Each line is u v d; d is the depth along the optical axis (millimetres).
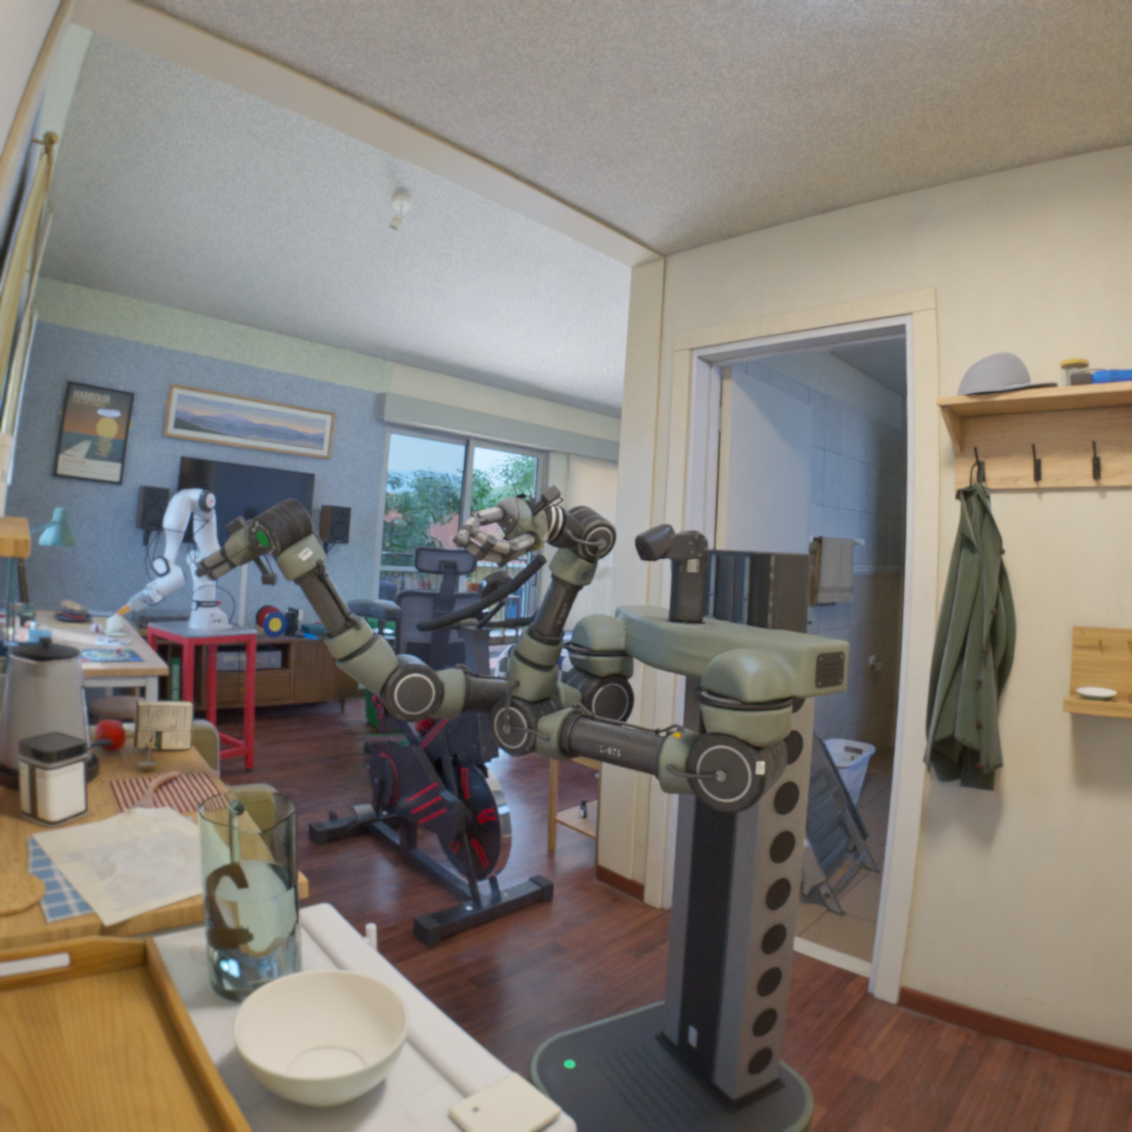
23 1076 324
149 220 3131
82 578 3388
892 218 1969
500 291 4594
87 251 3175
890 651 4285
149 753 1030
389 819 2621
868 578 4000
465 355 5318
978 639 1530
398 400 5064
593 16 1303
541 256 4320
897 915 1647
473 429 5606
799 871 1098
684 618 1123
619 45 1396
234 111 2685
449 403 5576
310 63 1427
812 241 2150
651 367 2527
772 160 1843
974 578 1565
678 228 2321
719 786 864
